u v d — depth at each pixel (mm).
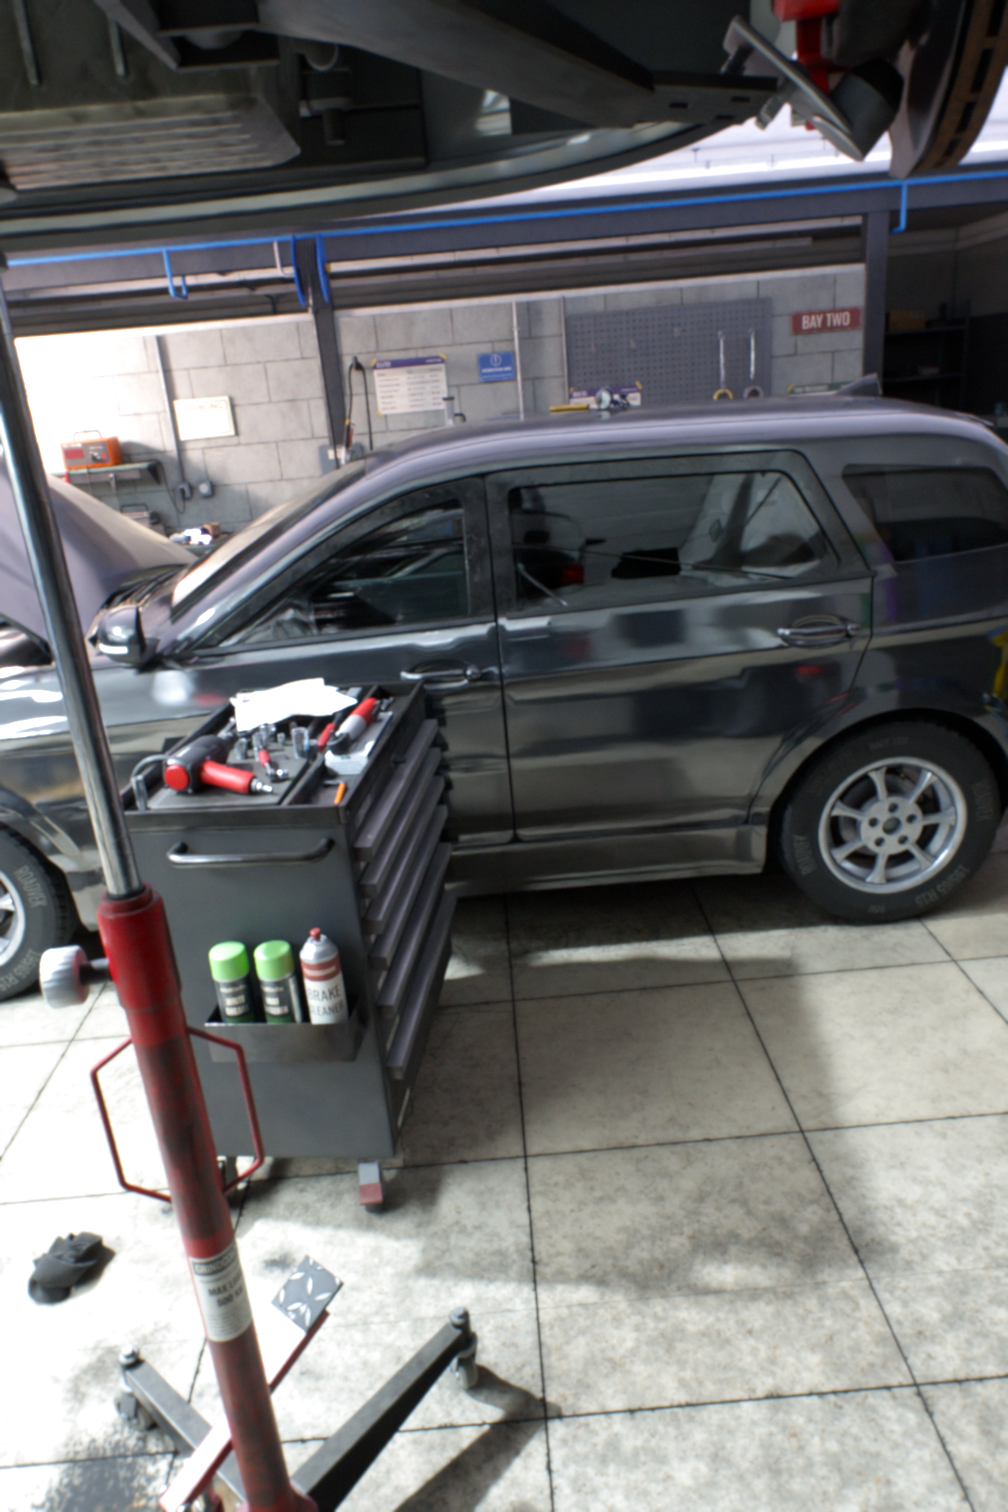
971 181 5813
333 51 1137
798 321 6053
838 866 2914
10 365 880
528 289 9009
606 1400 1671
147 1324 1887
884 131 625
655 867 2898
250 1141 2062
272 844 1813
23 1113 2497
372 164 1259
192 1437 1508
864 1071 2380
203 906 1875
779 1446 1576
